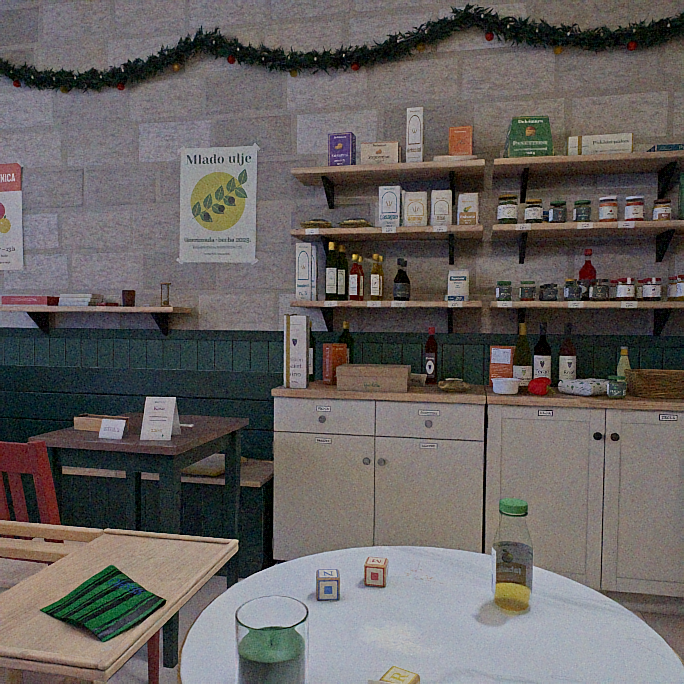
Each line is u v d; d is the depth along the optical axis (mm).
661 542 2346
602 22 2718
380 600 882
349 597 891
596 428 2374
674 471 2327
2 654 701
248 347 3120
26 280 3375
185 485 2754
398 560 1030
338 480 2596
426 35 2768
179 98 3148
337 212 2999
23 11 3316
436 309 2919
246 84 3071
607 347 2765
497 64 2819
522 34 2717
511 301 2600
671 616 2394
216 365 3160
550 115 2779
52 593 864
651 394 2419
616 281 2646
